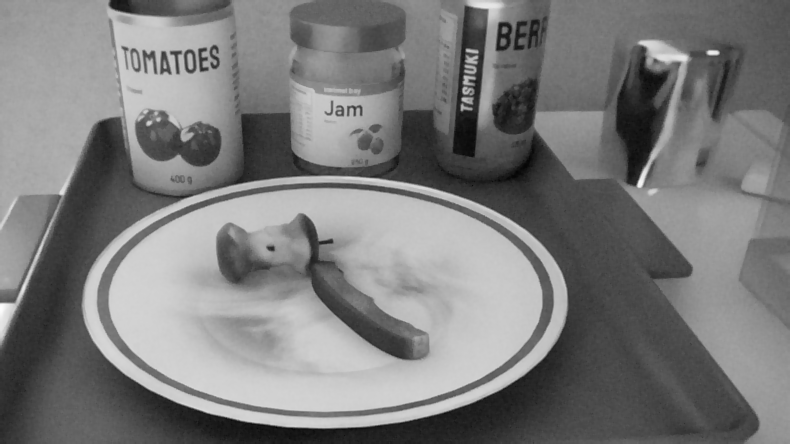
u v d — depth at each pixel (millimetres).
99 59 688
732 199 548
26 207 465
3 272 406
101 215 505
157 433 343
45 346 387
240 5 670
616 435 344
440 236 462
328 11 513
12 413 343
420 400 333
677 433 345
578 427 348
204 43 485
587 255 461
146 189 534
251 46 688
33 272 406
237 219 474
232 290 424
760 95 734
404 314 407
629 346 396
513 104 519
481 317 398
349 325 394
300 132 533
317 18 499
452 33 507
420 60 702
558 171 519
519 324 384
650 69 529
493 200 529
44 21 669
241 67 697
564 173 512
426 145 602
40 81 695
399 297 419
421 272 440
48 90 699
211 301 415
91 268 412
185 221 464
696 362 357
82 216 490
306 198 493
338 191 498
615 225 453
